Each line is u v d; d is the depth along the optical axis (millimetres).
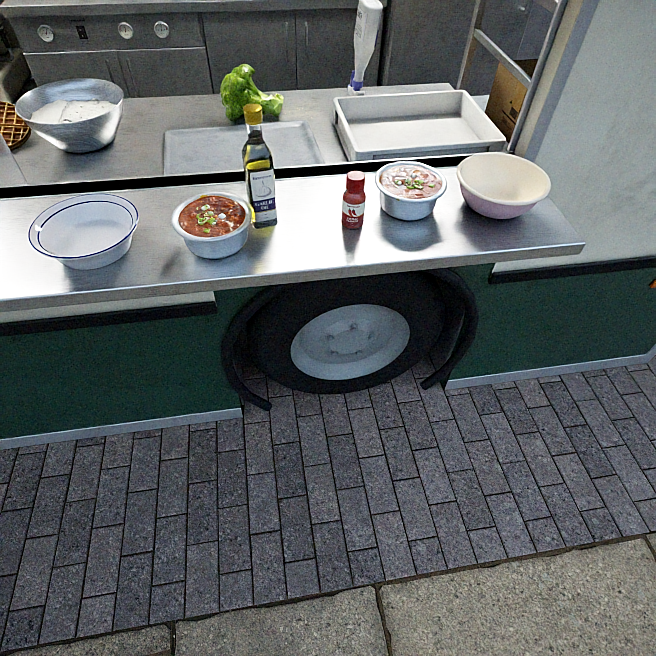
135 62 2201
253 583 1390
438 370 1723
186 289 798
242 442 1680
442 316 1533
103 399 1513
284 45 2251
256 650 1282
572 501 1569
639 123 1043
